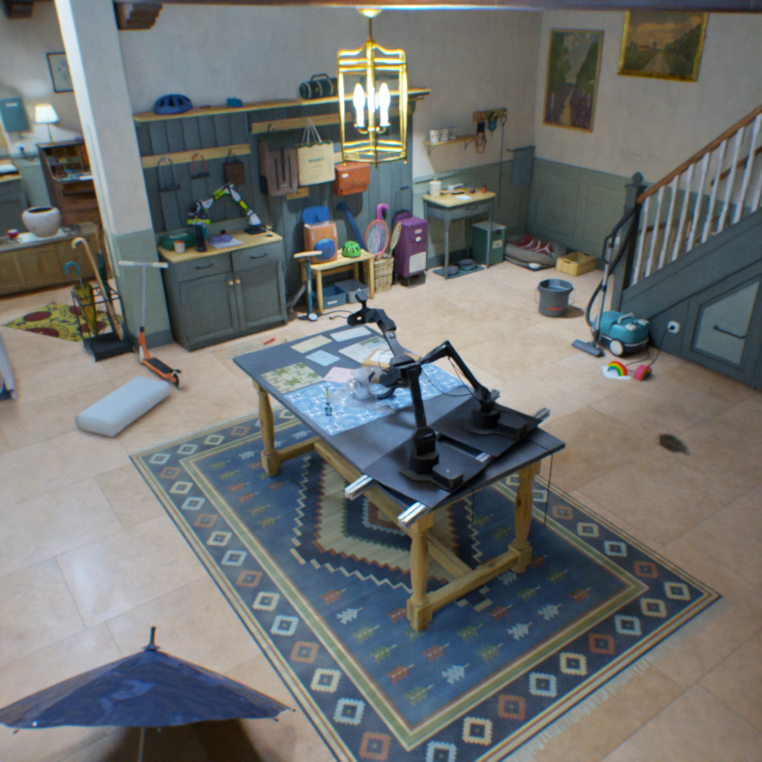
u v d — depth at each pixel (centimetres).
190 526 394.2
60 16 494.9
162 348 593.4
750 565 362.7
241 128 577.8
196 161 567.0
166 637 327.3
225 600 346.7
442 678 305.1
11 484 431.2
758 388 517.0
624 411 495.6
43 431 483.1
